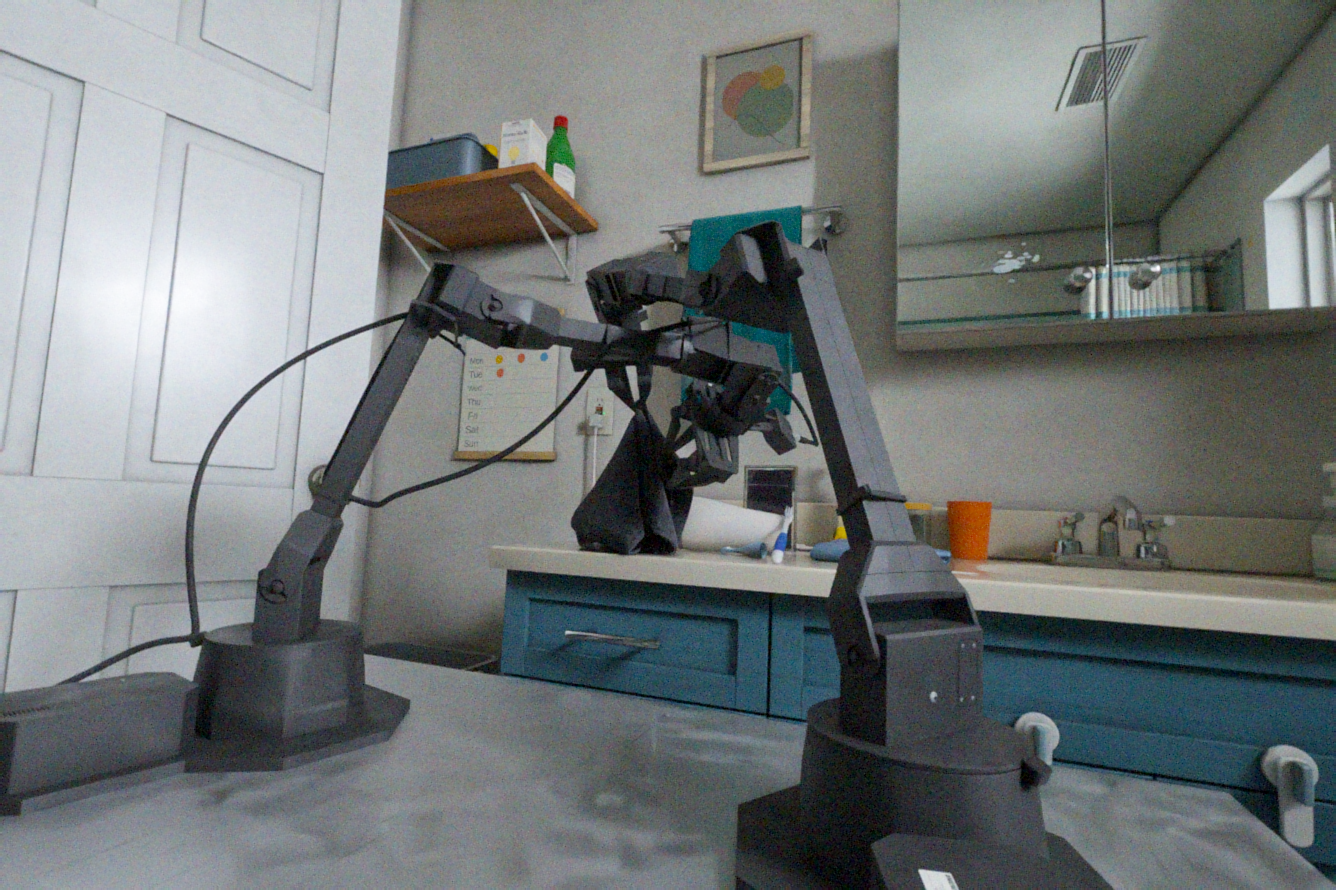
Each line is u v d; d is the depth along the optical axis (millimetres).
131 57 998
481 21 1768
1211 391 1089
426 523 1662
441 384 1690
